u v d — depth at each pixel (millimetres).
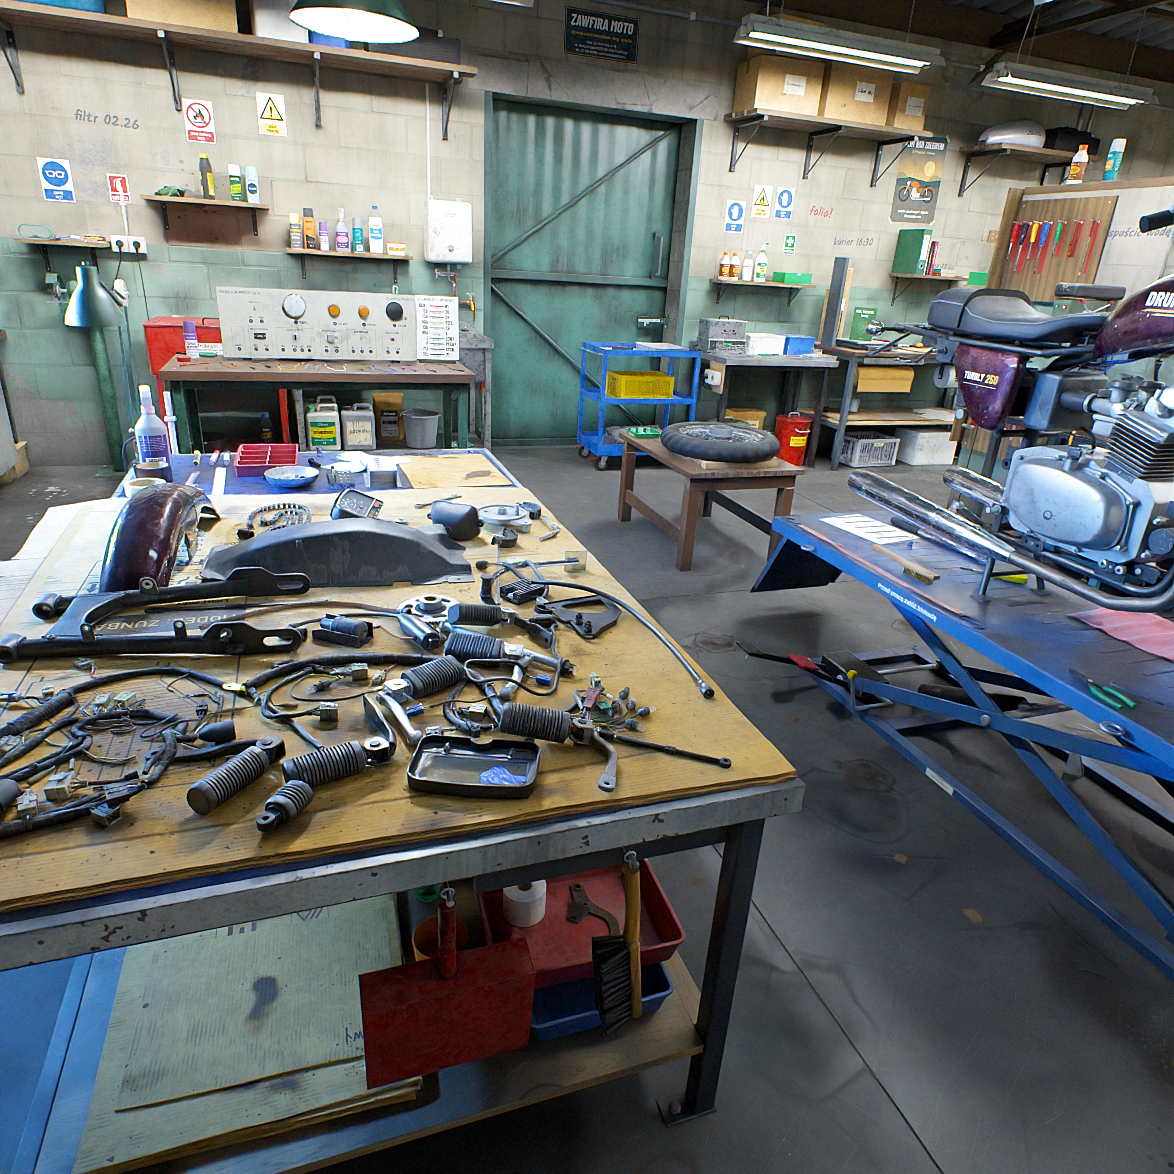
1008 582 2463
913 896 1902
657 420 6314
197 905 842
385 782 1022
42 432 4770
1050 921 1853
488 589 1539
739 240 5760
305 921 1472
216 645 1290
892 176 5965
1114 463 1914
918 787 2313
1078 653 2011
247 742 1046
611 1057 1278
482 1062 1257
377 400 5126
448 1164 1282
